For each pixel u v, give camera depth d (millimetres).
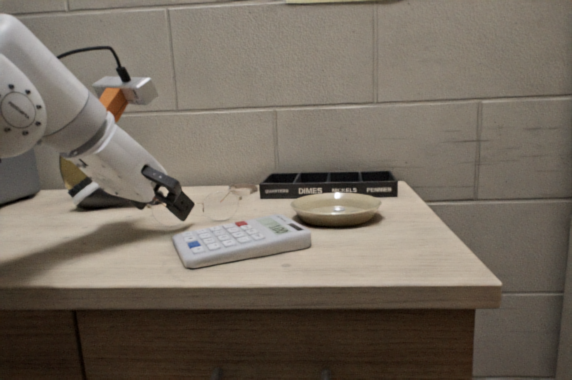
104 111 496
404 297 395
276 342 431
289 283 404
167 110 898
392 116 866
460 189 886
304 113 878
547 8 804
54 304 424
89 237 577
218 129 898
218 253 455
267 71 866
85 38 880
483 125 856
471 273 409
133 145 515
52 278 439
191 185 928
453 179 883
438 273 413
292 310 423
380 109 865
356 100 865
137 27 867
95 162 501
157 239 556
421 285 392
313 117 878
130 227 618
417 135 870
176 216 592
